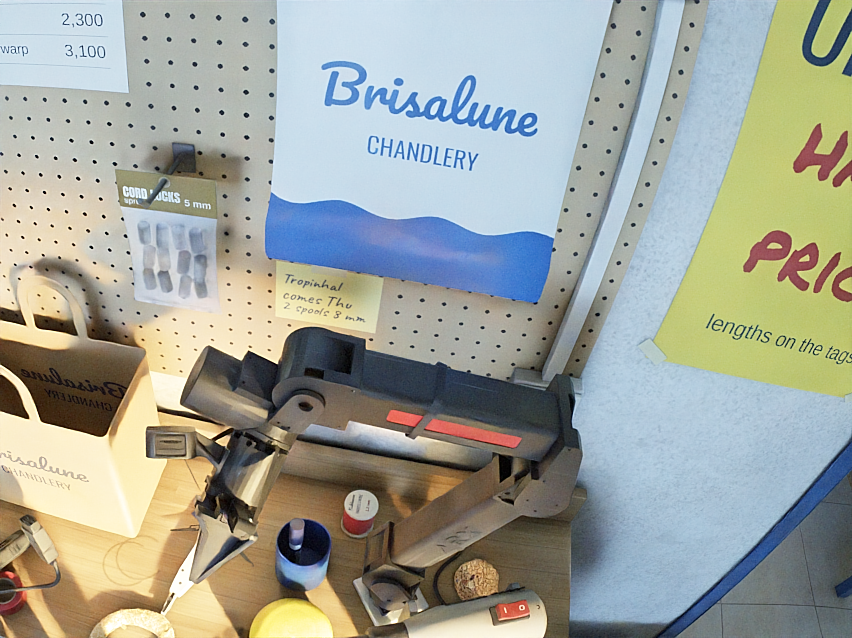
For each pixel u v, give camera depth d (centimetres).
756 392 73.1
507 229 59.1
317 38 51.1
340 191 60.7
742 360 70.1
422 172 56.8
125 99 66.2
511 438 57.0
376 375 57.3
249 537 60.5
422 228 61.4
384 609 85.4
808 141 49.3
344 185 60.1
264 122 64.6
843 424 71.6
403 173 57.4
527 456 58.2
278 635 79.1
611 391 80.0
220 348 88.9
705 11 44.2
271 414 59.5
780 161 52.2
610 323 72.9
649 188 58.1
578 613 123.5
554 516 95.8
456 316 75.5
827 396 69.4
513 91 49.5
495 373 80.1
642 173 57.3
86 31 61.5
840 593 156.3
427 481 96.5
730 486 86.6
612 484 92.5
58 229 81.1
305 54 52.4
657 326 71.2
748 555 96.8
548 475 57.0
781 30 43.4
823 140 48.4
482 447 58.4
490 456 94.3
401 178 57.9
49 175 75.4
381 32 49.2
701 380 74.6
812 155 50.0
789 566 168.6
